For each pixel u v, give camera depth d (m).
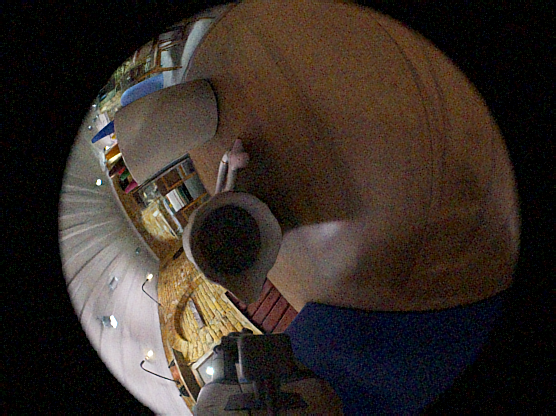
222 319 1.309
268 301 1.184
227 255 0.166
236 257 0.164
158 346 0.922
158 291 2.240
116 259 1.328
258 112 0.063
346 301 0.147
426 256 0.053
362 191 0.061
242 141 0.085
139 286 1.741
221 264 0.154
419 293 0.069
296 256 0.145
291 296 0.295
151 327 1.164
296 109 0.052
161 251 4.060
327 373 0.086
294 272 0.180
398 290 0.082
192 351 0.959
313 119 0.051
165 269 3.034
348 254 0.094
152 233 3.760
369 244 0.077
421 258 0.056
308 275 0.159
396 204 0.053
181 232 4.704
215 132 0.091
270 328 0.972
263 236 0.114
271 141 0.073
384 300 0.100
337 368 0.086
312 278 0.158
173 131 0.057
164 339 1.091
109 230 1.431
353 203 0.068
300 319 0.201
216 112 0.074
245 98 0.059
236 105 0.066
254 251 0.142
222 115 0.077
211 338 1.102
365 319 0.120
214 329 1.210
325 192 0.075
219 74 0.051
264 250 0.109
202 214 0.077
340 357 0.097
